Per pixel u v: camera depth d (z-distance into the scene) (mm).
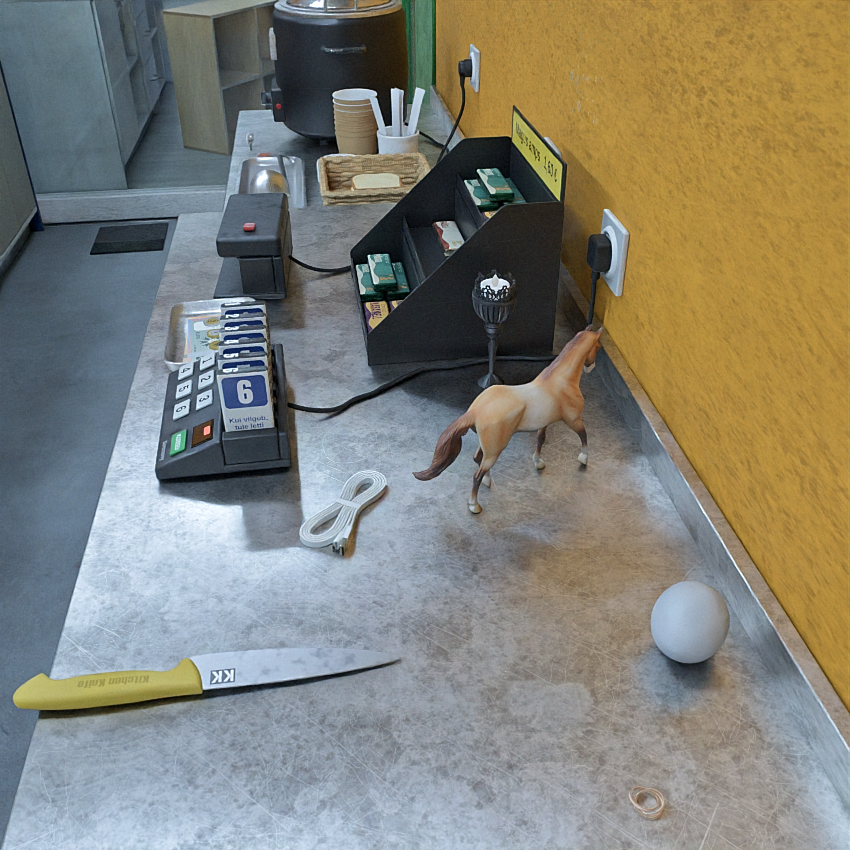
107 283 3554
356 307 1320
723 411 843
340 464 994
